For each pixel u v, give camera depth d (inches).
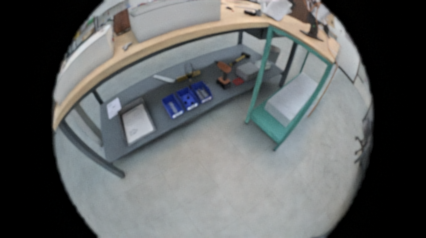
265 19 26.64
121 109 41.18
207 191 37.79
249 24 23.94
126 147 36.36
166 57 75.92
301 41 18.87
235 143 46.26
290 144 45.58
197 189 38.08
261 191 37.29
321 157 41.80
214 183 39.13
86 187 33.10
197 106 44.50
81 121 30.86
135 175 39.38
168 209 34.26
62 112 11.63
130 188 36.73
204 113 52.91
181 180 39.46
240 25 23.17
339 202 28.65
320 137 46.63
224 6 34.11
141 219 31.33
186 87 45.15
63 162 35.21
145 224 30.55
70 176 32.73
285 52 83.50
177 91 44.12
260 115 45.16
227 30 22.83
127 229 28.06
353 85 74.80
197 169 41.48
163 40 18.00
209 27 20.50
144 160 42.47
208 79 51.65
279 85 61.56
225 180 39.61
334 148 43.27
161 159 42.95
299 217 30.65
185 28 20.44
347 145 43.18
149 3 72.84
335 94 62.48
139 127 39.82
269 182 38.69
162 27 18.42
